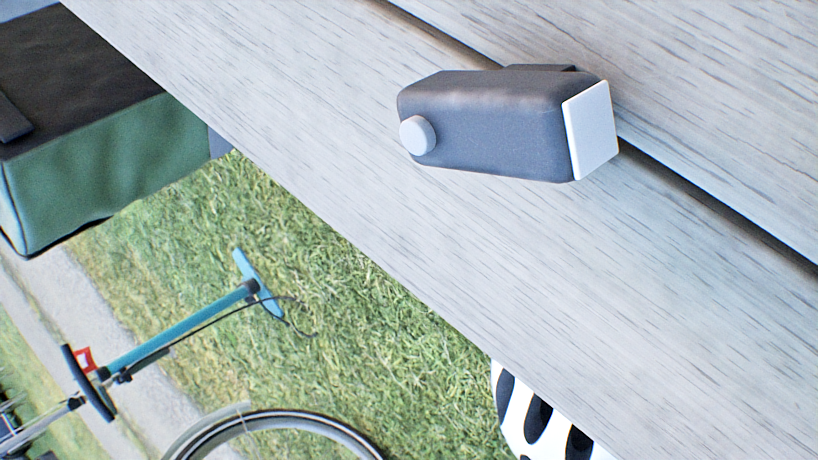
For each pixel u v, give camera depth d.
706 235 0.244
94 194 0.779
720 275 0.247
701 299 0.257
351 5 0.322
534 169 0.230
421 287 0.380
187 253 2.697
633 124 0.246
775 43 0.197
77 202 0.765
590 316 0.302
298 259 2.111
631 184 0.258
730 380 0.263
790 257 0.231
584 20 0.241
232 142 0.455
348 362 2.177
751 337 0.248
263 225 2.189
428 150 0.258
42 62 0.828
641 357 0.291
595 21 0.238
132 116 0.770
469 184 0.319
